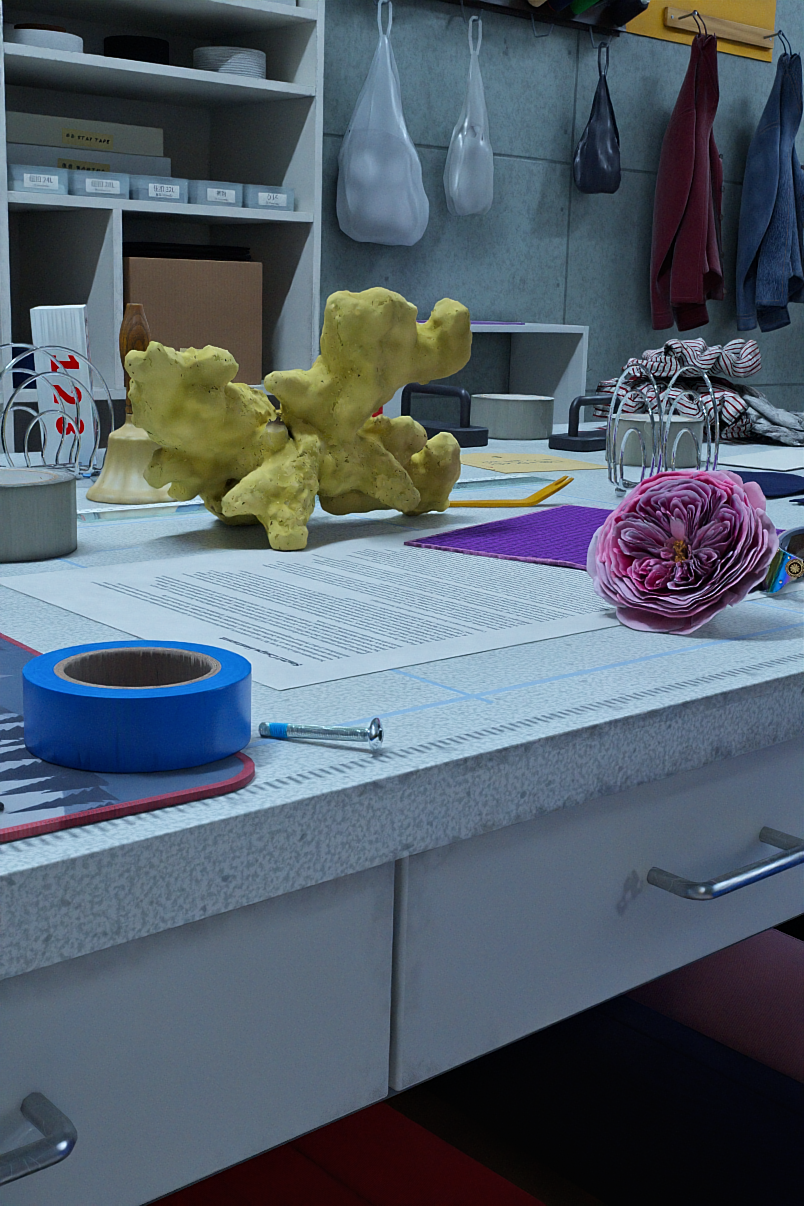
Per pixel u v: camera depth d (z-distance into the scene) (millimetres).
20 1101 485
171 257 2748
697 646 754
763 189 4262
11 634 735
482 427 1700
